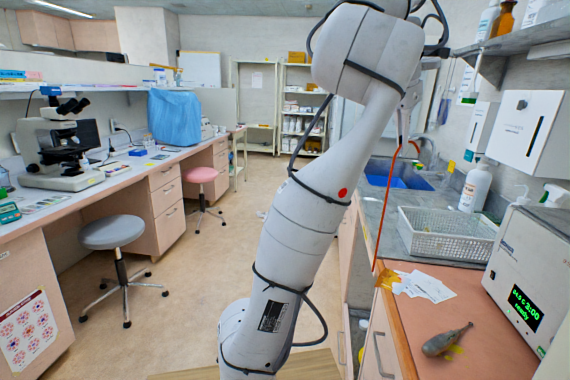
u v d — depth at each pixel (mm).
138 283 1721
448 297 690
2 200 1248
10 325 1059
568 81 858
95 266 2031
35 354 1170
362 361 999
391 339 690
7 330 1049
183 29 5268
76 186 1354
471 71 1455
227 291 1855
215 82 5297
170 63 5102
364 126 284
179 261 2137
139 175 1692
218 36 5220
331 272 2101
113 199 1933
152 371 1321
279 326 348
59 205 1228
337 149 305
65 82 1845
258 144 5720
